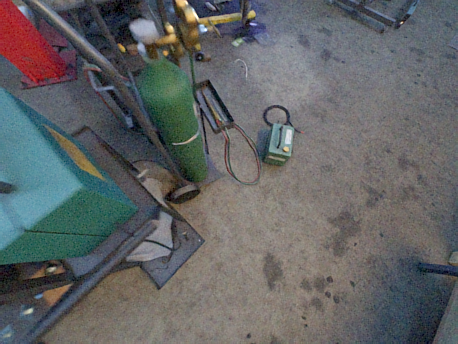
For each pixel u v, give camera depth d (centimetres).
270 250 120.2
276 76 178.6
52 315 34.4
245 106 163.8
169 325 104.0
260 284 112.9
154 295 109.1
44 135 44.5
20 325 82.0
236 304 108.6
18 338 80.4
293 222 127.4
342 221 128.6
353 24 213.3
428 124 162.6
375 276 116.4
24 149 41.1
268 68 182.3
